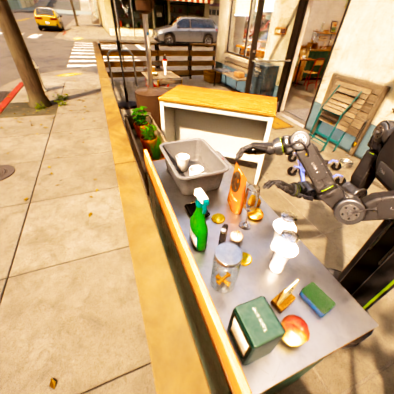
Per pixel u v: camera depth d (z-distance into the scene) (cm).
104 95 216.6
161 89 290.5
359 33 311.0
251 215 104.9
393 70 283.4
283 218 80.5
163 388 49.5
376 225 231.1
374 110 307.5
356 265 126.6
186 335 57.9
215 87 646.1
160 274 71.3
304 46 759.2
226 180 130.2
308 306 74.8
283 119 465.6
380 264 109.5
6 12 364.5
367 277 117.3
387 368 134.9
